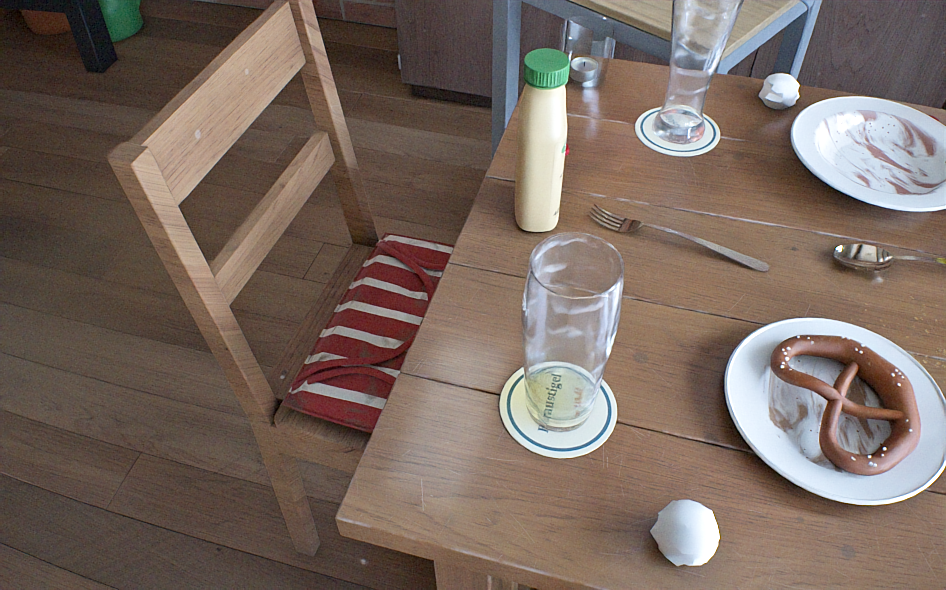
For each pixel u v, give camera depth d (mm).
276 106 2334
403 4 2091
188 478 1481
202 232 1953
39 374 1646
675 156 957
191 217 1991
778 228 868
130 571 1353
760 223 876
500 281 811
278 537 1400
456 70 2195
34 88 2414
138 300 1794
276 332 1729
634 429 687
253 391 996
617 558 606
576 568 601
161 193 782
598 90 1058
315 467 1498
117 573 1349
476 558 611
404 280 1160
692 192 910
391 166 2140
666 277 816
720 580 595
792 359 731
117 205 2023
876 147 961
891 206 841
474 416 695
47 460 1502
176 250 819
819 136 943
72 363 1667
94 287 1822
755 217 880
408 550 636
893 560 603
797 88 1008
